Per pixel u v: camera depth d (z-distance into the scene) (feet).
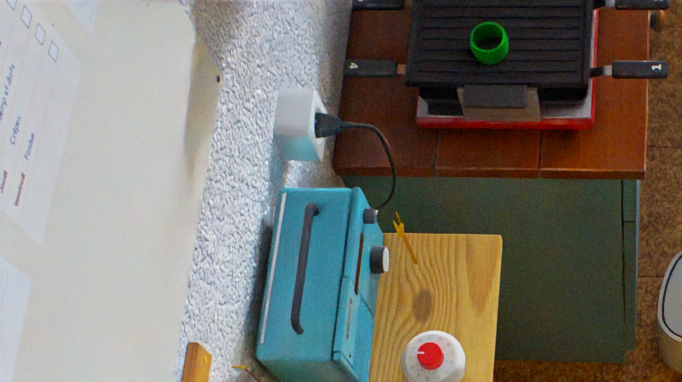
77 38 2.793
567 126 5.019
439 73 4.808
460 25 4.868
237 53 3.959
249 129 4.098
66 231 2.765
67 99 2.751
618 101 5.139
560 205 5.460
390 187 5.383
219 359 3.869
